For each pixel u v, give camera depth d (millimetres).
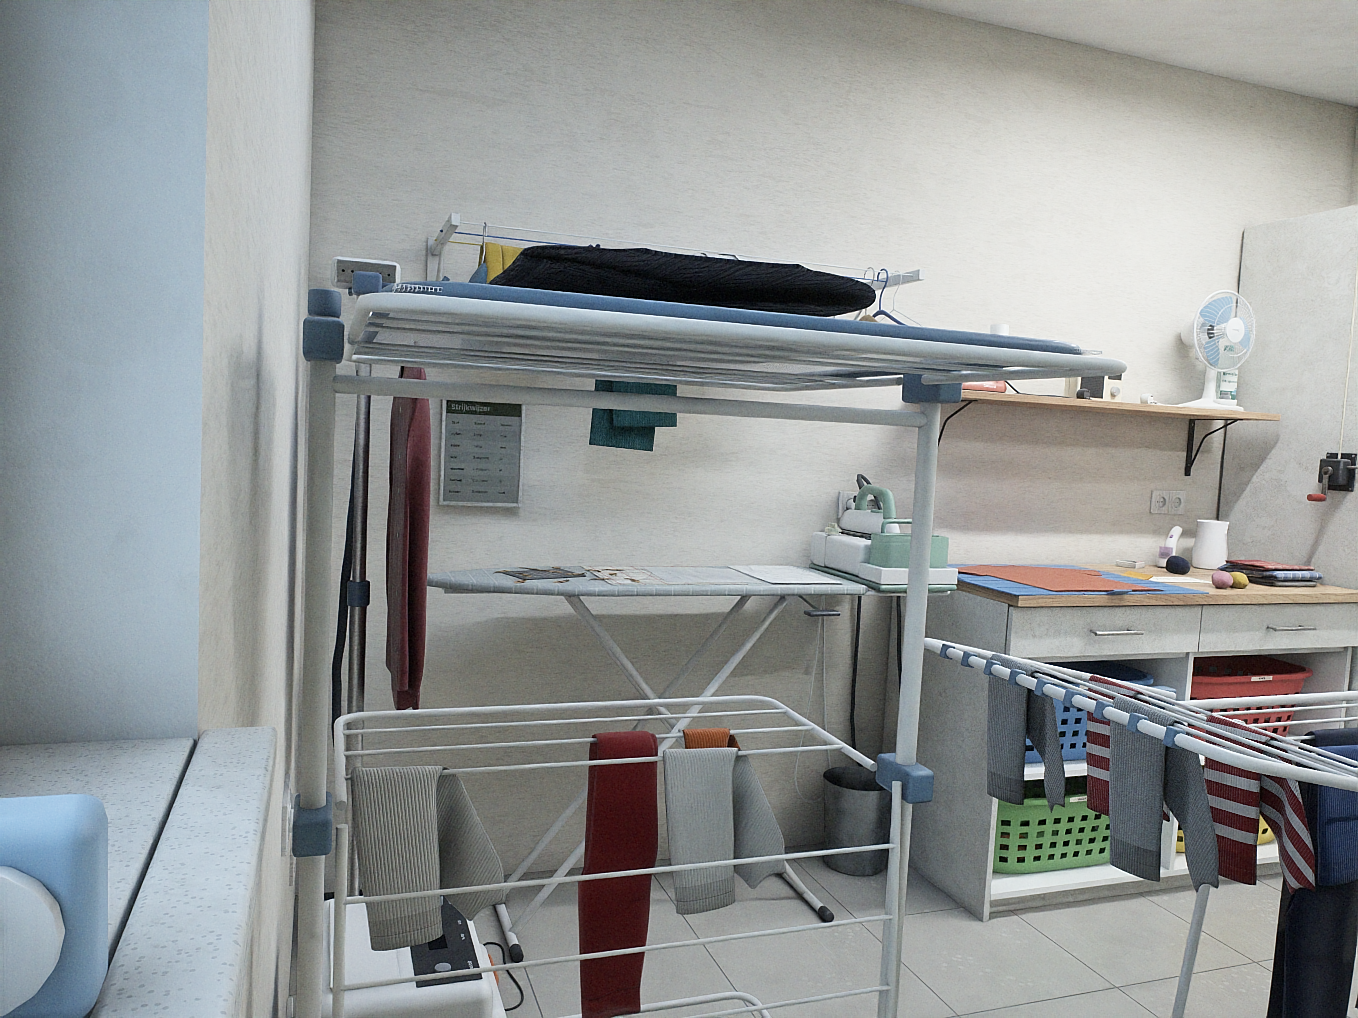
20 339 432
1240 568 3150
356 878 1857
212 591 520
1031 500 3327
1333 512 3177
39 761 423
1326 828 1282
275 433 1114
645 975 2346
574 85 2704
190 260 451
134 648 457
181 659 464
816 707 3123
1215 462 3581
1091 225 3310
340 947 859
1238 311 3528
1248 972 2494
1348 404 3137
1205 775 1200
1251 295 3479
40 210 430
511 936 2442
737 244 2900
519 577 2449
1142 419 3453
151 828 362
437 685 2724
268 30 829
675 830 1081
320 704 861
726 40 2835
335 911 859
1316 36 3074
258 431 839
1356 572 3100
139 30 436
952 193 3123
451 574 2455
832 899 2786
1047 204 3245
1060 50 3210
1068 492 3375
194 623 465
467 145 2625
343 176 2531
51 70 426
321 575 852
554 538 2797
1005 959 2502
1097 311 3349
